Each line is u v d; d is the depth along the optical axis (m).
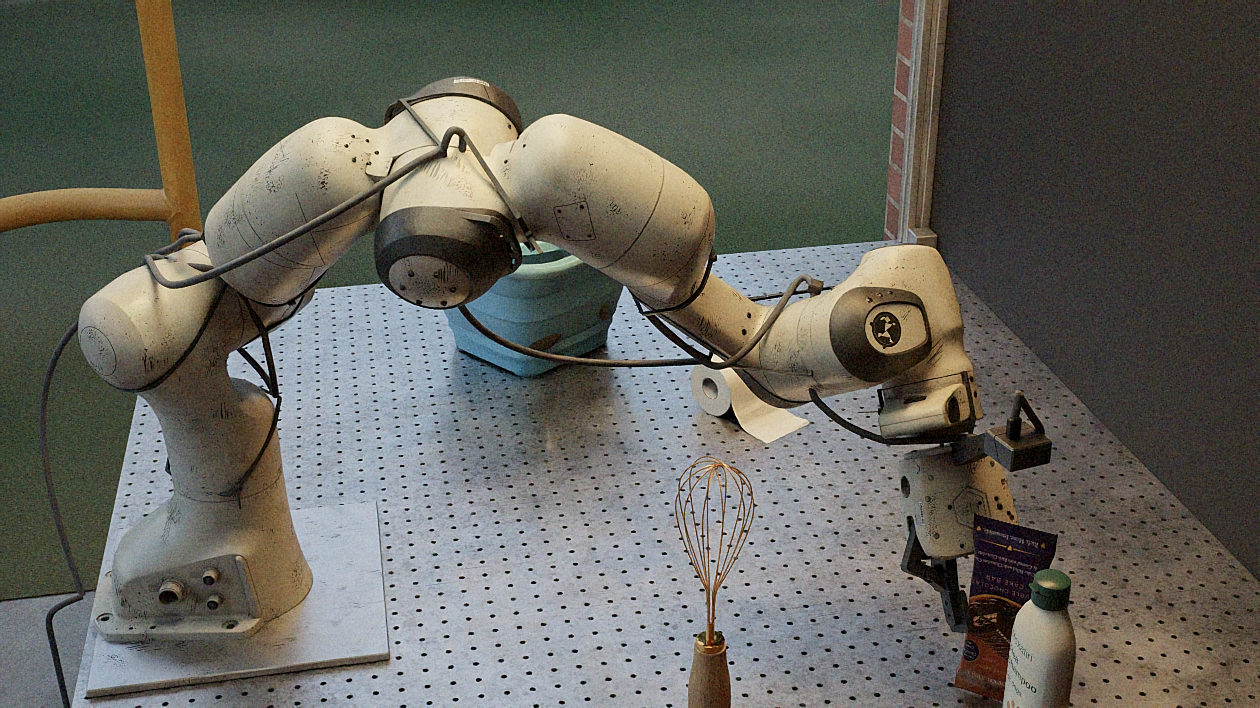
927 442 1.396
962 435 1.395
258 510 1.514
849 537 1.695
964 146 2.278
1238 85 1.561
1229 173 1.592
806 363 1.376
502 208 1.220
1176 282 1.717
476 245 1.203
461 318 2.074
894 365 1.354
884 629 1.541
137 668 1.481
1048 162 2.006
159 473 1.835
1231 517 1.651
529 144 1.218
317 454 1.876
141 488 1.804
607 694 1.453
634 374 2.061
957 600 1.408
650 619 1.560
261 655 1.497
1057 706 1.304
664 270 1.258
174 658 1.494
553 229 1.233
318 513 1.733
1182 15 1.653
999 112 2.143
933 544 1.388
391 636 1.539
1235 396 1.621
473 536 1.704
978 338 2.152
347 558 1.650
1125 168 1.807
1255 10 1.520
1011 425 1.296
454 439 1.904
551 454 1.868
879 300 1.350
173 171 3.649
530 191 1.212
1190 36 1.641
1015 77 2.081
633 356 2.111
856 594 1.597
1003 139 2.138
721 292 1.408
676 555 1.666
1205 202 1.643
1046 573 1.291
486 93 1.288
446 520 1.734
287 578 1.561
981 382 2.030
